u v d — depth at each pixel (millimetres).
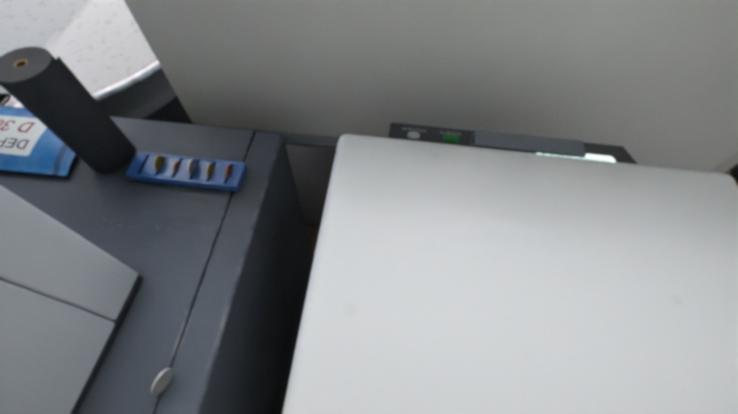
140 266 439
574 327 319
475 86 607
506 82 593
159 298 420
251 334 507
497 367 302
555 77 573
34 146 509
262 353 572
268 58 607
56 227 304
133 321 406
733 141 644
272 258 569
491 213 377
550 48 531
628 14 477
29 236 282
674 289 338
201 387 374
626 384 297
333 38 560
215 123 769
